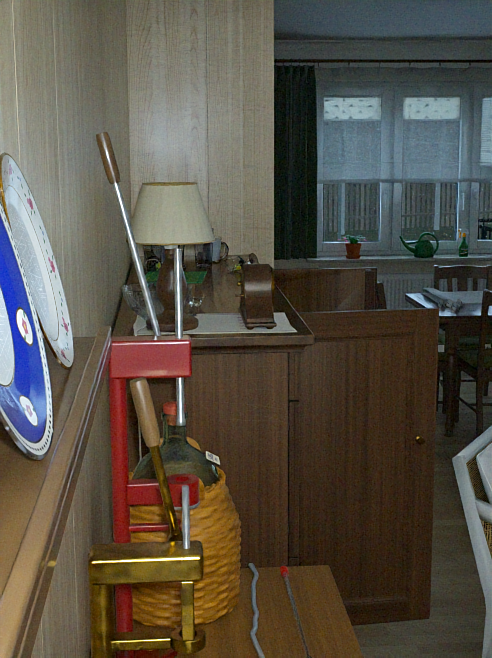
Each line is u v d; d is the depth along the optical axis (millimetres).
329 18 6403
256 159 4328
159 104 4252
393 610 3453
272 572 2182
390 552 3424
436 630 3712
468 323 6028
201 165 4313
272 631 1920
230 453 2668
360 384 3294
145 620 1935
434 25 6824
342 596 3422
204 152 4304
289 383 2658
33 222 1054
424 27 6941
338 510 3362
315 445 3305
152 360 1658
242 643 1874
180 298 1662
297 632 1915
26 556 517
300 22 6610
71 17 1744
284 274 4310
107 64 2795
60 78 1542
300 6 5825
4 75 1008
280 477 2691
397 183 8180
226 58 4240
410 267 8217
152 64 4220
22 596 472
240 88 4267
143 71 4222
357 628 3730
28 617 469
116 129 3221
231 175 4331
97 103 2358
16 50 1092
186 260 4177
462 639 3644
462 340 6661
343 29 7039
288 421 2686
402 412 3338
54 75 1460
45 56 1355
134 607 1943
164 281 2612
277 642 1877
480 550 3192
